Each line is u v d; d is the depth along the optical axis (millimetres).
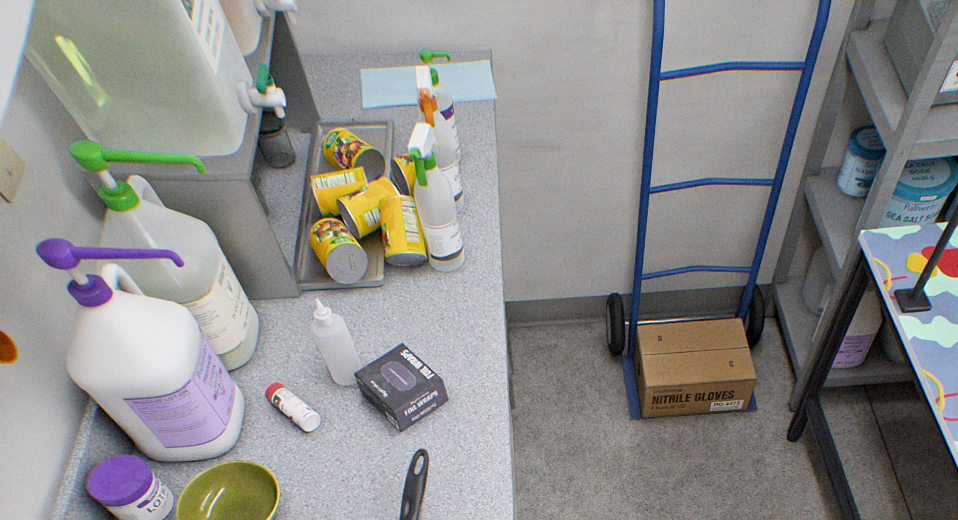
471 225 1474
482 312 1356
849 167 2010
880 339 2308
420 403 1205
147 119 1120
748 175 2151
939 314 1548
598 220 2238
